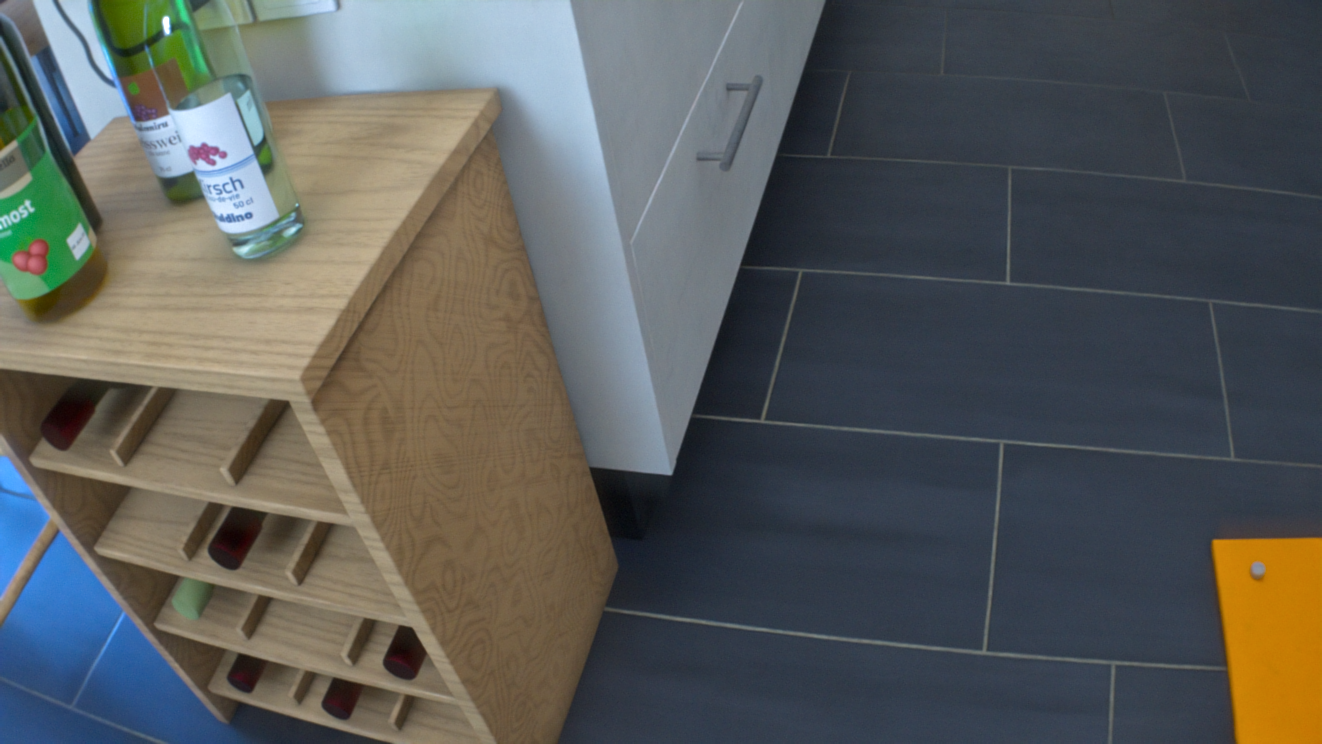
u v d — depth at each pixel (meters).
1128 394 1.337
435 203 0.762
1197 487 1.213
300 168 0.798
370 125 0.828
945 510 1.255
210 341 0.658
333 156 0.802
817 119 1.901
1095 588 1.142
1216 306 1.427
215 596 1.052
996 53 2.007
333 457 0.686
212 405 0.865
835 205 1.708
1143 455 1.263
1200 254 1.510
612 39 0.878
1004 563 1.188
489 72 0.848
